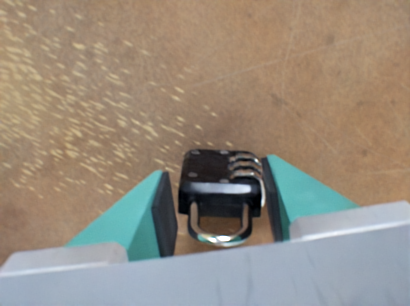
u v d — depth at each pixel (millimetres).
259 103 190
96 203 205
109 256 101
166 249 151
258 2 178
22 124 195
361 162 196
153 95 190
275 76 186
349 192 200
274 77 187
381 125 191
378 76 185
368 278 73
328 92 188
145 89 189
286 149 195
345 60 184
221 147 196
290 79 187
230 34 182
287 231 128
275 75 186
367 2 177
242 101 190
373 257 78
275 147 195
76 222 208
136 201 148
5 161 200
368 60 183
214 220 206
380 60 183
